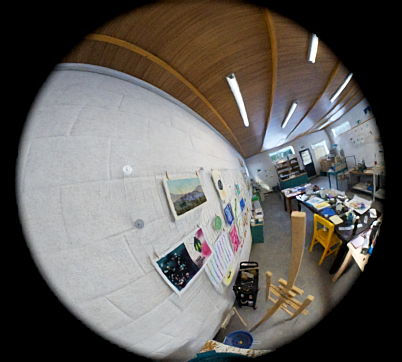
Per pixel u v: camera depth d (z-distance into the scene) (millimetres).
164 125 511
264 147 3726
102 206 169
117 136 253
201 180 667
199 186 584
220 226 644
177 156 537
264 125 1595
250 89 644
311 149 2636
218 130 1574
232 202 1019
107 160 211
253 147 3317
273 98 705
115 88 207
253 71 384
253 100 837
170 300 160
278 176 4343
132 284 119
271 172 4622
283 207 2468
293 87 401
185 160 590
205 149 910
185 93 644
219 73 453
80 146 117
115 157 240
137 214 264
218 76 488
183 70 381
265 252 1197
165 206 374
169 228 347
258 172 5156
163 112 536
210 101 830
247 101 864
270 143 3220
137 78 298
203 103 845
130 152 299
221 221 679
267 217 2484
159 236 297
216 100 826
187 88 587
